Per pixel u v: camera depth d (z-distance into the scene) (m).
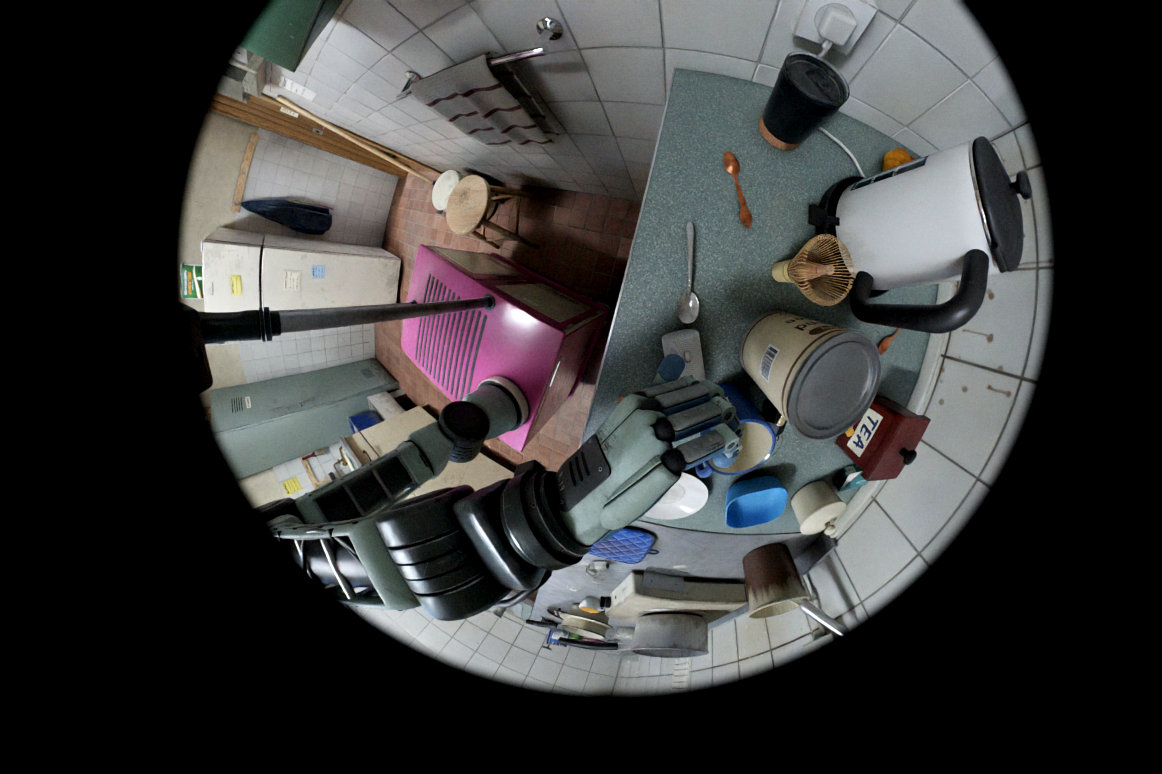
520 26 0.251
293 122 0.513
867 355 0.117
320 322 0.186
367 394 1.244
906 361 0.193
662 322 0.291
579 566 0.285
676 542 0.252
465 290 0.672
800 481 0.220
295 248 0.681
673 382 0.139
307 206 0.893
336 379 1.101
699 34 0.227
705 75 0.294
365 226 1.521
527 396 0.606
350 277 1.113
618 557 0.260
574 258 1.259
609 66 0.339
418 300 0.732
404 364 1.591
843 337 0.126
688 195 0.292
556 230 1.292
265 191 0.500
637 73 0.345
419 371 1.530
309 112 0.354
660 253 0.296
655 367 0.289
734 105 0.283
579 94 0.439
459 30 0.242
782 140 0.245
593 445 0.106
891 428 0.131
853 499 0.174
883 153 0.220
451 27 0.231
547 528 0.066
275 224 0.641
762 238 0.269
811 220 0.219
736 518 0.215
